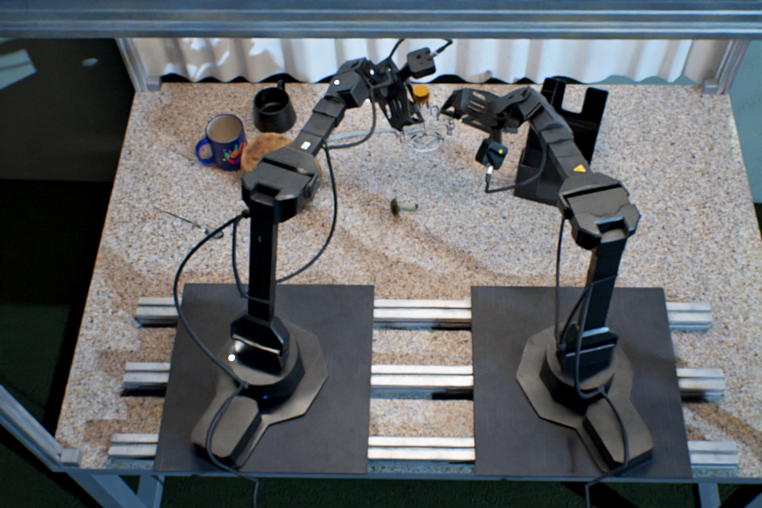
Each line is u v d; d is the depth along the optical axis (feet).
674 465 5.095
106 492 5.813
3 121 8.563
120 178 6.414
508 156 6.474
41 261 8.844
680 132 6.570
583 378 5.095
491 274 5.953
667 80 6.823
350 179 6.383
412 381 5.410
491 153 5.224
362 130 6.620
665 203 6.238
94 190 9.295
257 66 6.759
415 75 5.286
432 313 5.654
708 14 2.180
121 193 6.344
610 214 4.280
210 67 6.831
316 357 5.449
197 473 5.333
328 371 5.431
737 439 5.328
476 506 7.507
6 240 8.980
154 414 5.460
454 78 7.754
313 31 2.252
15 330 8.442
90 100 8.238
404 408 5.460
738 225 6.133
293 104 6.762
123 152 6.540
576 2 2.229
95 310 5.848
